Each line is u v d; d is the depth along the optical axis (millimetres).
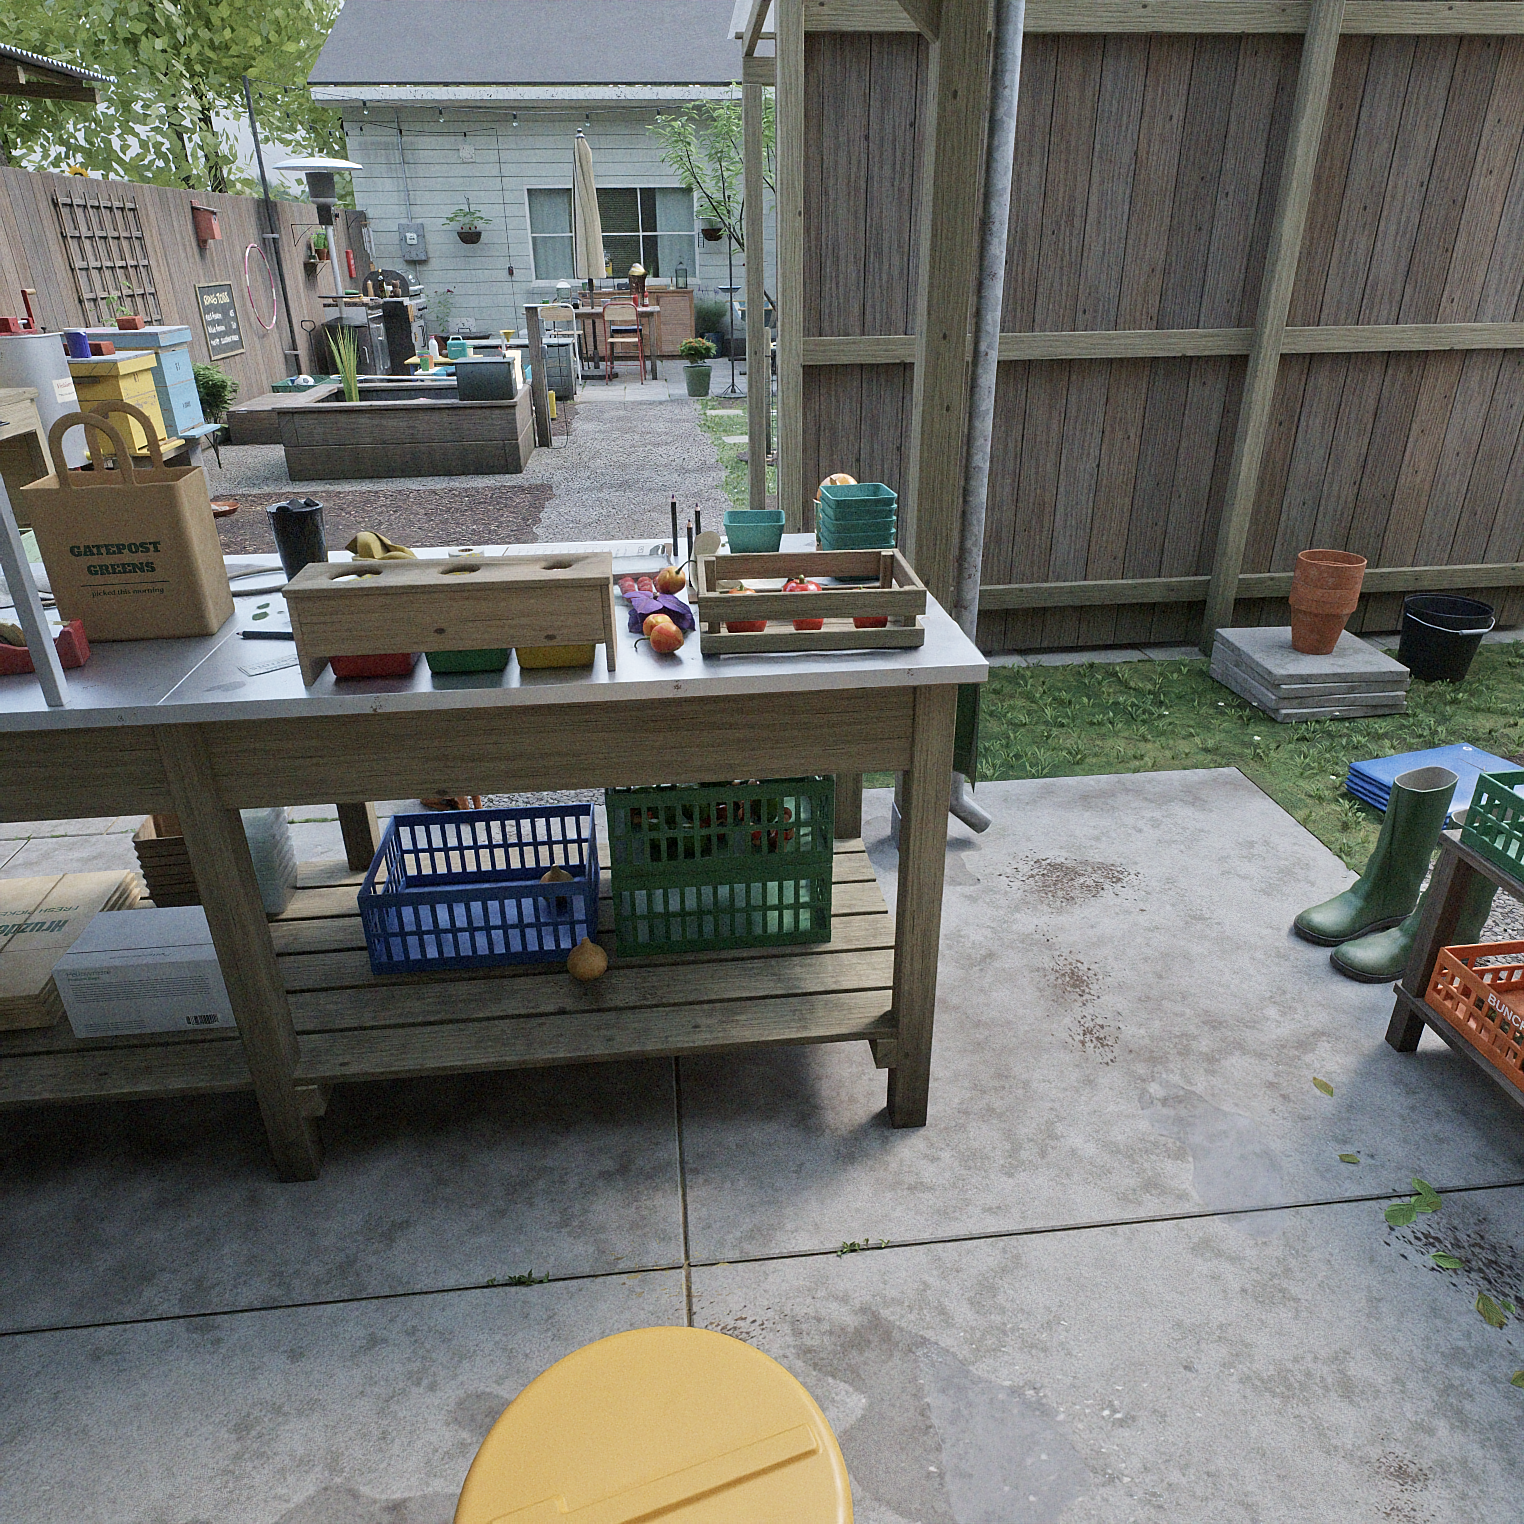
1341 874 2614
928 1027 1790
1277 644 3623
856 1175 1791
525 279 14065
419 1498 1338
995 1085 1977
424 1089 1986
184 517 1551
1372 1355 1493
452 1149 1853
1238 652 3619
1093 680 3783
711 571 1661
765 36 3987
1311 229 3466
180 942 1798
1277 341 3500
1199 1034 2096
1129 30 3138
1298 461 3796
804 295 3391
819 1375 1476
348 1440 1404
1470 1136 1851
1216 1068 2010
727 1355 1078
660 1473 976
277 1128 1737
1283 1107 1918
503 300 14144
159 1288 1612
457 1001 1870
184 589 1592
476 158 13422
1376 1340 1513
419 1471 1367
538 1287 1606
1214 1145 1840
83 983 1750
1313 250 3495
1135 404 3649
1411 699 3594
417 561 1488
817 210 3291
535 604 1420
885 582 1688
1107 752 3253
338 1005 1864
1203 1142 1847
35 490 1501
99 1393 1466
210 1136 1887
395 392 8029
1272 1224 1692
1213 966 2291
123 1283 1621
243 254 9266
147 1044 1786
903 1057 1813
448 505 6462
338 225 12291
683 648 1551
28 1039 1794
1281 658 3503
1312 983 2235
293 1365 1499
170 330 6111
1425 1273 1609
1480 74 3323
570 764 1526
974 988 2234
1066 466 3716
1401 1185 1758
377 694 1407
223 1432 1415
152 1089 1685
